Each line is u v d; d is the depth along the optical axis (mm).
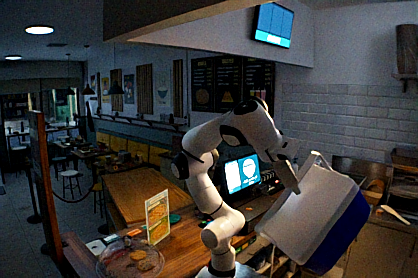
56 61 6220
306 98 2732
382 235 1811
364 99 2315
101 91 6112
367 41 2207
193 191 1173
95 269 1100
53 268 2524
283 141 750
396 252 1736
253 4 670
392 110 2146
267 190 2120
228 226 1118
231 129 769
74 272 1093
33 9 2174
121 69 5328
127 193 2421
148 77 4641
